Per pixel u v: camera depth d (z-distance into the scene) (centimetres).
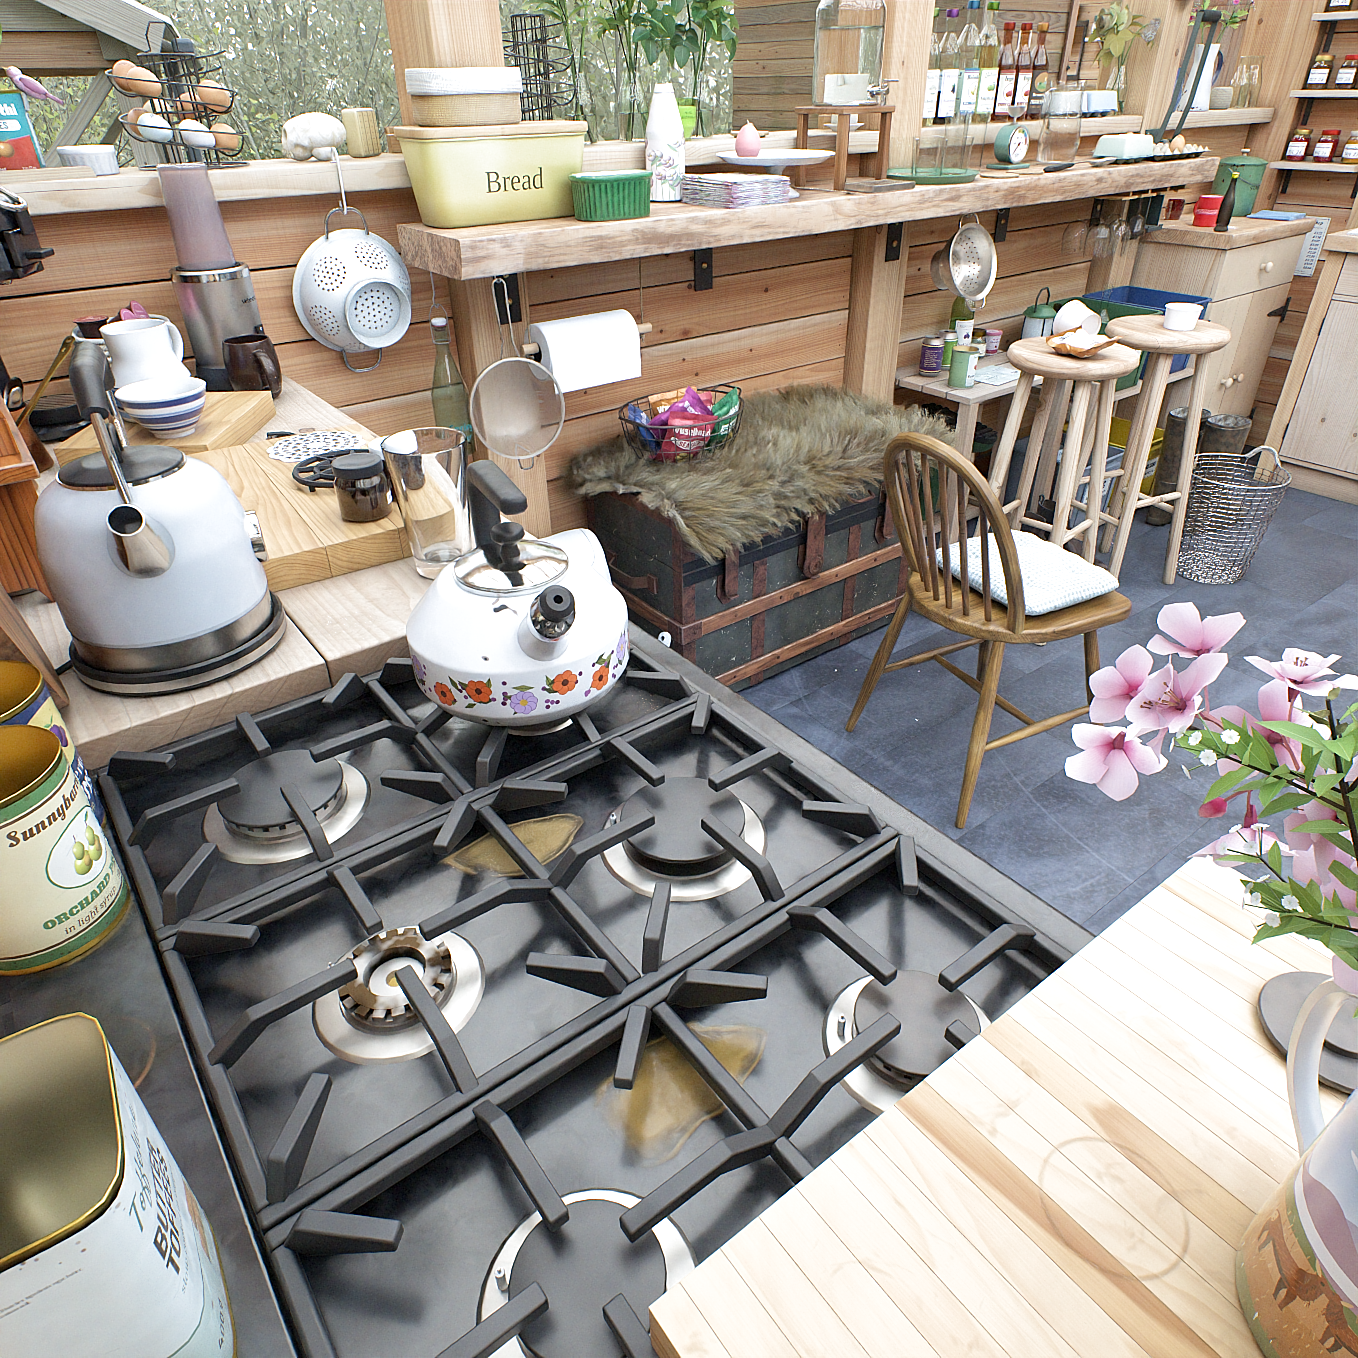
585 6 192.1
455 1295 45.9
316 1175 51.1
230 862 71.8
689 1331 37.6
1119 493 302.9
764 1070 56.1
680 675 85.5
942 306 297.3
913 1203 41.7
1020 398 246.1
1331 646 263.7
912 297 287.2
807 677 253.9
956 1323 37.7
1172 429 317.6
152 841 73.9
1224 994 50.9
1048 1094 46.1
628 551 231.7
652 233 183.0
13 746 62.1
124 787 79.7
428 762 82.1
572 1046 54.8
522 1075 53.3
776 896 64.4
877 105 222.5
